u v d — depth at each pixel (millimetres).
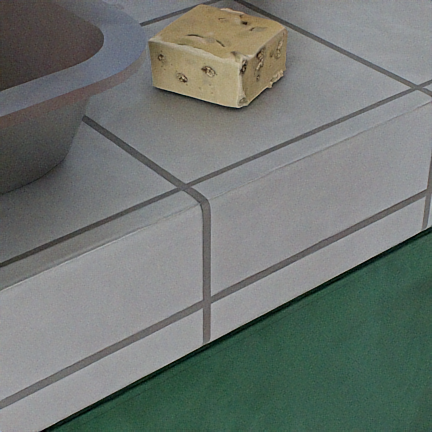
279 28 420
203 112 410
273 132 398
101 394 370
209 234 368
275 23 423
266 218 383
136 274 355
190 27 419
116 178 373
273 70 424
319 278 419
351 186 406
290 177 382
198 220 362
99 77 335
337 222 410
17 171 355
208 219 365
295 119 405
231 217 371
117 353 366
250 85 409
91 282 343
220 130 399
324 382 504
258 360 464
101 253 341
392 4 489
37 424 357
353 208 413
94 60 344
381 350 523
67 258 336
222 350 446
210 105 414
